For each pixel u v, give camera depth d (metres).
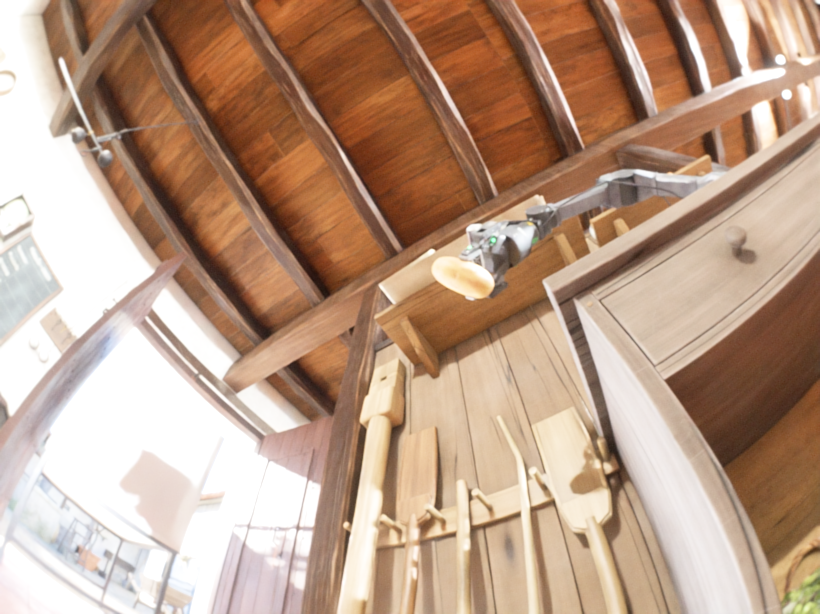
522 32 1.545
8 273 0.914
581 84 1.855
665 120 1.592
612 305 0.350
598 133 2.046
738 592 0.079
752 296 0.222
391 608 0.587
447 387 1.150
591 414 0.744
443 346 1.309
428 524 0.734
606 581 0.362
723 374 0.250
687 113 1.527
